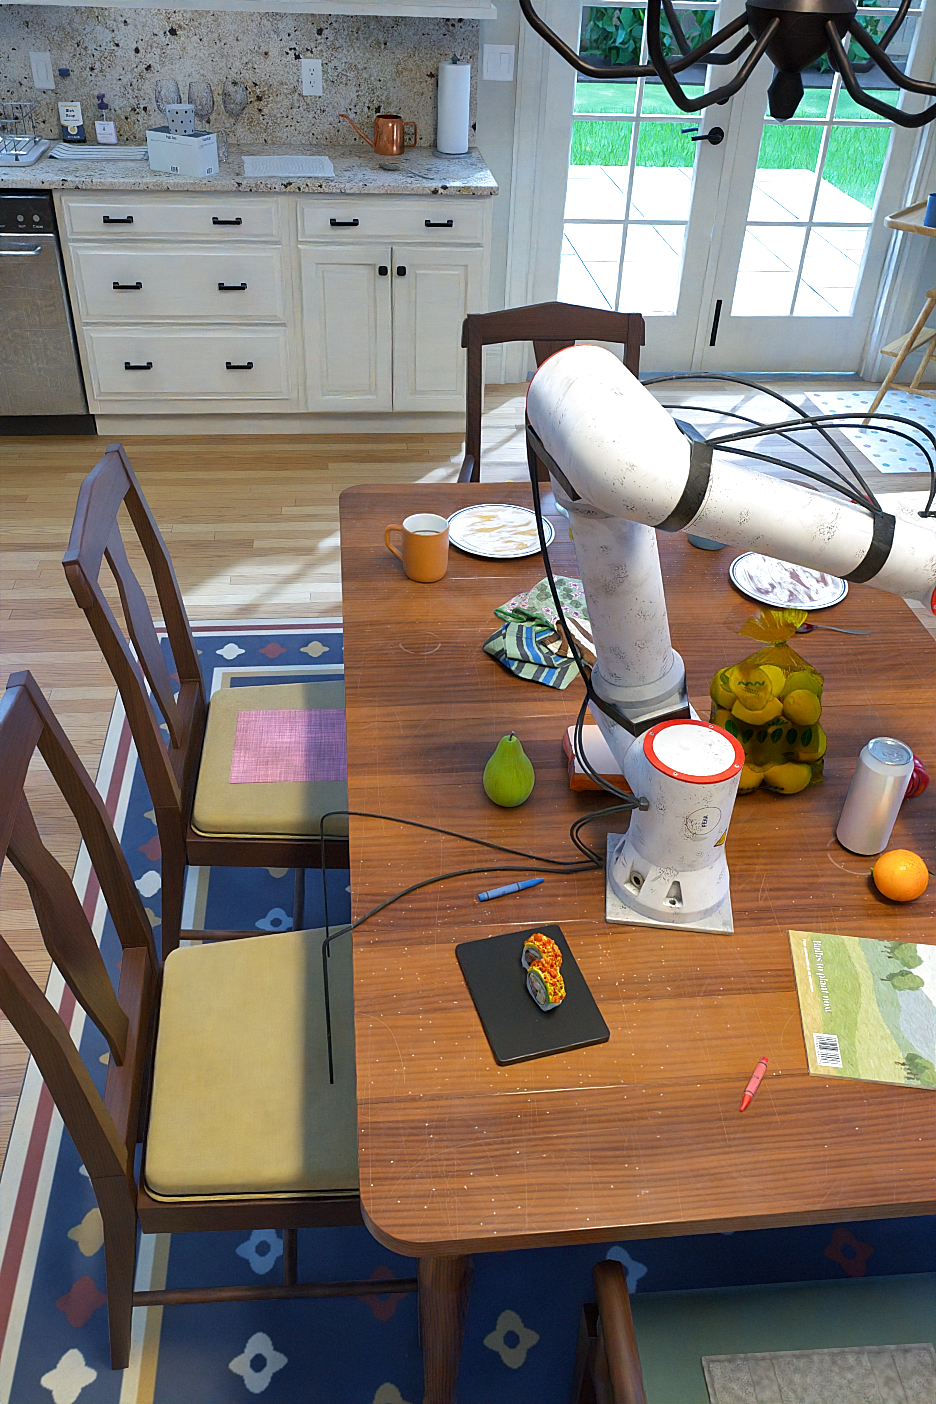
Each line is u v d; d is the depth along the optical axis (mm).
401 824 1522
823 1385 1250
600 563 1263
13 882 2451
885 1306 1326
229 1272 1794
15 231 3742
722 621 1961
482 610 1960
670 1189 1117
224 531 3735
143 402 4165
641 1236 1101
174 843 1965
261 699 2221
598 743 1608
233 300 3961
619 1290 1147
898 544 1168
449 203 3850
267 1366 1686
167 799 1905
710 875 1372
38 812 2629
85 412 4142
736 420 4646
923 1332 1304
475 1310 1762
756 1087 1205
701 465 1069
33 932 2342
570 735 1624
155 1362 1684
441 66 3981
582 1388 1410
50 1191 1890
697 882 1366
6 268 3808
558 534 2191
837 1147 1161
